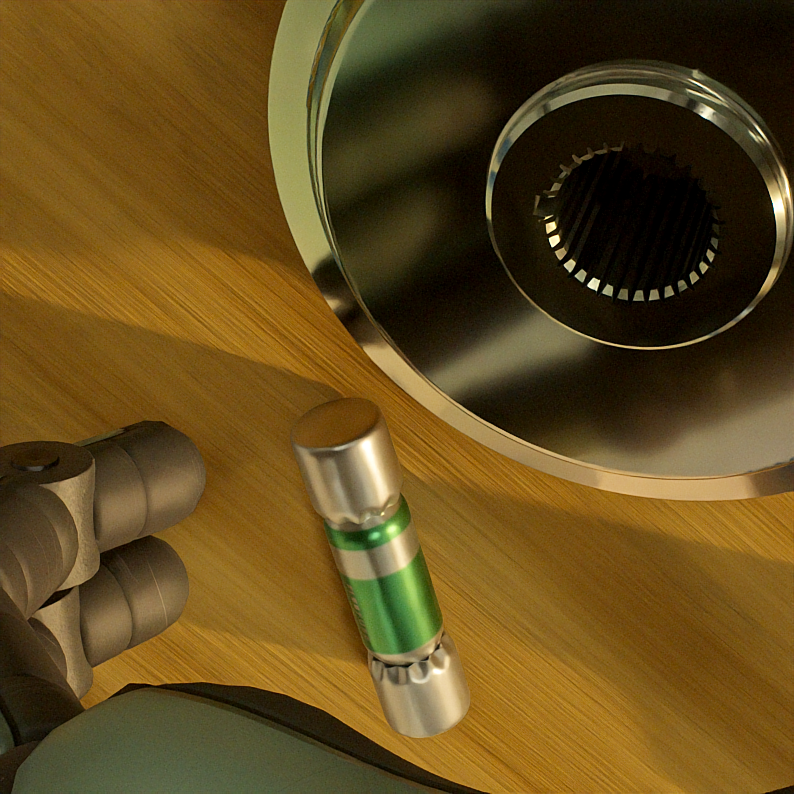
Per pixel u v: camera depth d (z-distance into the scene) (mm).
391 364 229
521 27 191
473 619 274
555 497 256
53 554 208
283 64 210
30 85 243
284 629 287
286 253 246
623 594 263
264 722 146
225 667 296
